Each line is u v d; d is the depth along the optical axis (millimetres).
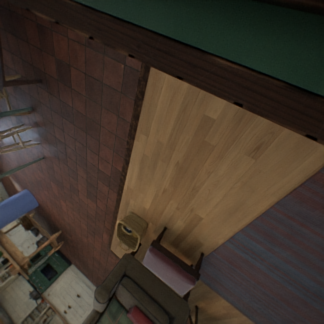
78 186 2047
